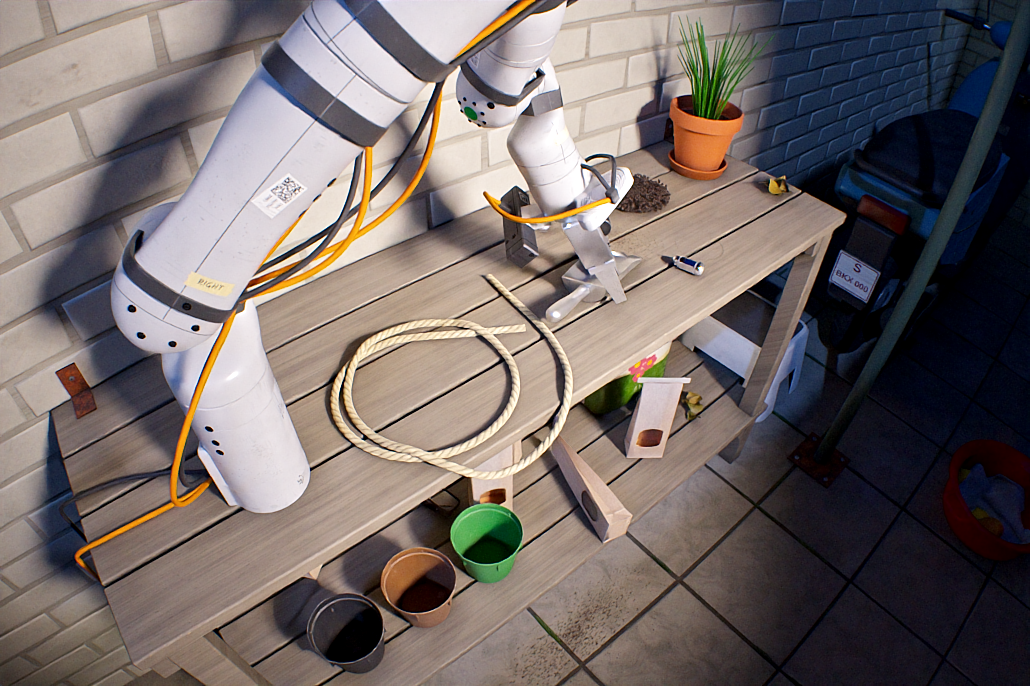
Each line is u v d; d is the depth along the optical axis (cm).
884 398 176.6
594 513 124.7
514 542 115.4
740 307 171.7
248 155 35.1
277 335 81.5
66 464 64.7
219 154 35.3
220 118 67.4
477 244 97.0
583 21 95.0
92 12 49.9
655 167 117.7
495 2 33.1
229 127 34.9
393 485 64.9
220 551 58.2
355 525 61.3
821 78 161.2
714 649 123.7
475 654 123.4
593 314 85.2
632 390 144.4
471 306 86.2
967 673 113.9
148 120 61.3
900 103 219.3
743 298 174.7
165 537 58.9
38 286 62.2
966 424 168.8
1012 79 80.5
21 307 61.8
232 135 34.9
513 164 104.6
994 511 144.2
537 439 140.0
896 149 132.0
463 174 98.4
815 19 140.4
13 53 46.7
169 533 59.3
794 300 119.8
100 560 56.2
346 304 86.2
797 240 100.6
